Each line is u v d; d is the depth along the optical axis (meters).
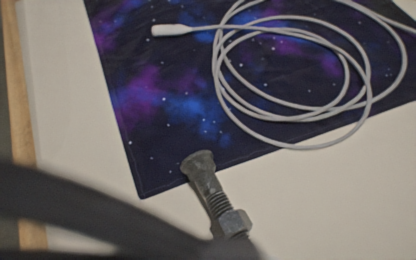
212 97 0.285
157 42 0.329
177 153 0.257
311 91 0.282
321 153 0.250
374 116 0.265
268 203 0.231
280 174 0.243
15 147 0.307
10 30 0.403
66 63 0.322
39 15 0.368
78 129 0.277
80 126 0.279
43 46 0.338
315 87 0.284
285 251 0.213
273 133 0.261
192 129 0.269
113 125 0.277
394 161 0.242
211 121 0.272
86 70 0.315
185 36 0.331
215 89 0.290
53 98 0.298
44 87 0.307
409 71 0.287
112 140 0.269
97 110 0.287
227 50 0.308
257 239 0.218
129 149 0.262
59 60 0.325
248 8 0.349
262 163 0.248
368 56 0.300
